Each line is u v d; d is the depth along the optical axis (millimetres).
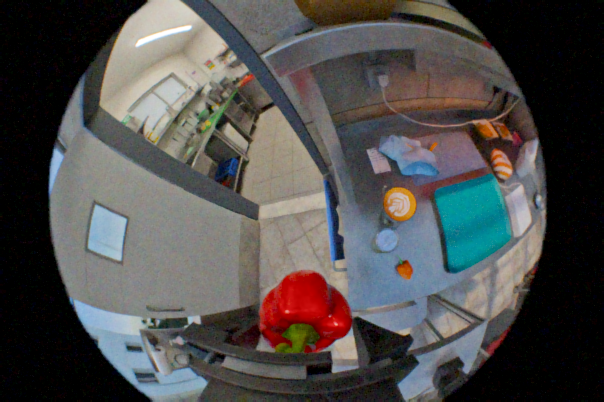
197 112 1941
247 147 2502
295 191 1668
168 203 759
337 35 60
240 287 1173
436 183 318
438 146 336
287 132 2172
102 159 258
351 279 350
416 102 360
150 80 890
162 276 573
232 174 1982
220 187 1305
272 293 111
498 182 152
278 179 1858
